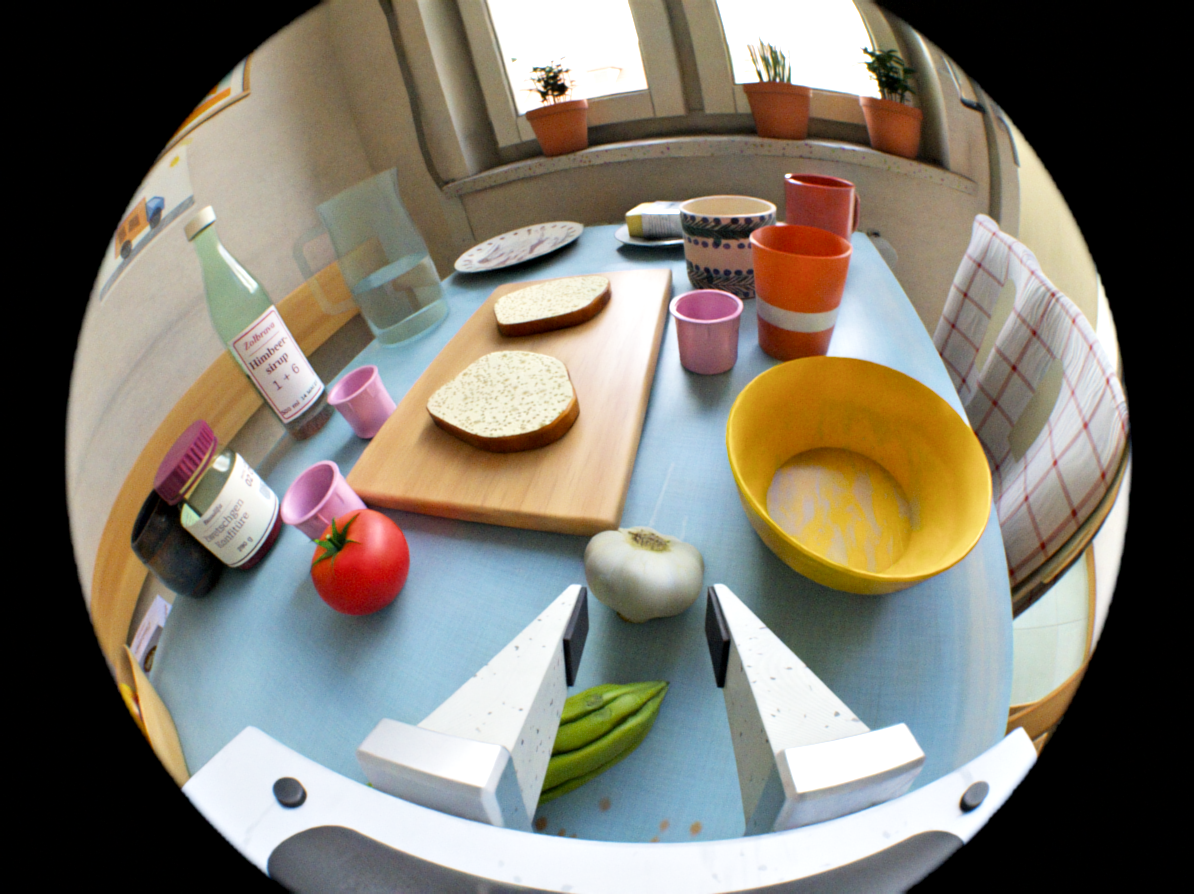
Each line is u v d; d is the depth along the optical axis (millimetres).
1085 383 113
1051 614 511
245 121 358
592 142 718
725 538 187
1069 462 132
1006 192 321
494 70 571
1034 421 200
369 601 167
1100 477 93
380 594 170
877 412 187
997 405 251
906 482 173
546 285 363
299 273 667
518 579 193
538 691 74
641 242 448
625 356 277
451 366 320
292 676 167
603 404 246
